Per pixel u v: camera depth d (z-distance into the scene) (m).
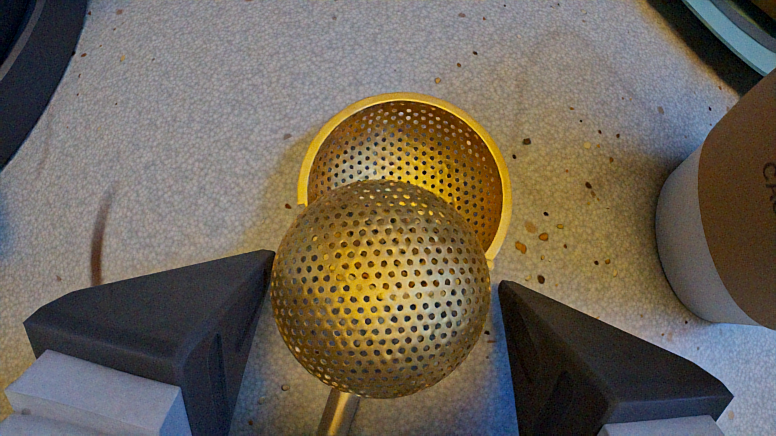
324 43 0.139
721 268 0.091
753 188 0.075
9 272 0.113
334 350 0.084
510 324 0.101
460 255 0.090
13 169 0.122
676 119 0.140
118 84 0.133
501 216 0.108
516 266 0.122
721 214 0.088
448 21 0.144
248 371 0.111
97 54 0.136
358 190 0.093
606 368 0.061
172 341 0.051
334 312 0.117
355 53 0.139
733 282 0.088
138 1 0.143
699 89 0.145
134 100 0.131
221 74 0.135
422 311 0.084
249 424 0.107
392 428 0.109
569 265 0.123
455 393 0.112
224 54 0.137
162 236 0.119
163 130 0.128
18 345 0.107
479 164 0.130
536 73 0.140
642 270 0.124
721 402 0.054
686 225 0.107
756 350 0.118
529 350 0.087
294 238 0.090
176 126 0.129
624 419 0.053
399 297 0.083
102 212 0.120
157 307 0.060
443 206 0.095
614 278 0.123
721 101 0.145
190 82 0.133
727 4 0.142
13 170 0.122
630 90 0.142
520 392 0.085
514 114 0.135
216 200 0.123
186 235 0.120
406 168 0.125
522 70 0.140
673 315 0.120
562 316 0.086
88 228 0.119
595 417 0.055
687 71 0.147
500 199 0.111
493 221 0.113
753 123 0.076
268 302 0.116
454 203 0.123
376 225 0.087
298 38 0.139
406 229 0.087
